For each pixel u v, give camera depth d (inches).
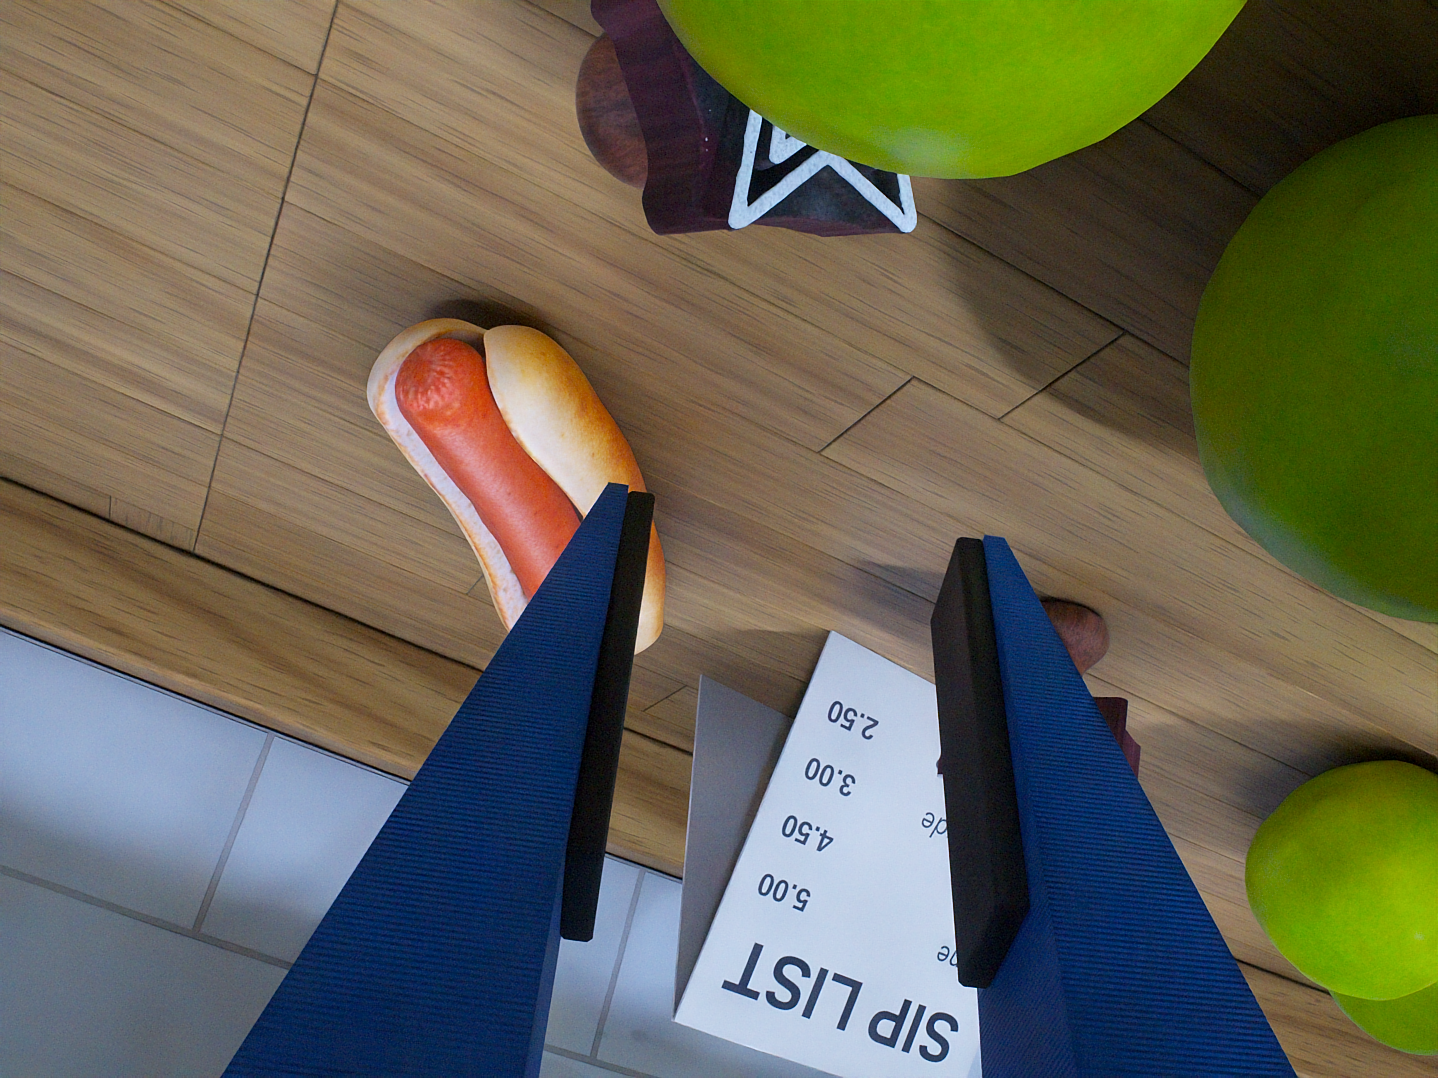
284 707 18.07
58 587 17.26
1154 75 5.06
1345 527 6.69
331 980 2.40
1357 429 6.40
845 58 4.74
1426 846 13.57
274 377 13.28
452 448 10.53
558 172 9.60
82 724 17.40
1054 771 3.10
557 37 8.44
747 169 6.54
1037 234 9.00
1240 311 7.04
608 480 11.48
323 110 9.56
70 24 9.32
